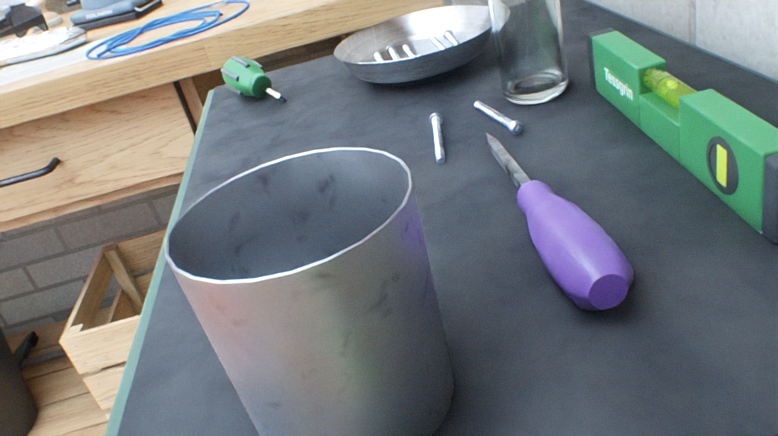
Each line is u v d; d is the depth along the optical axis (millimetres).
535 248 327
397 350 215
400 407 225
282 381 210
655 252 302
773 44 436
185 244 235
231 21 822
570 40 585
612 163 381
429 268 231
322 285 191
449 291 313
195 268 238
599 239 270
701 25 513
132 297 1333
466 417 245
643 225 322
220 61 804
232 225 258
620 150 392
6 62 913
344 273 193
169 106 864
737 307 261
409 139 479
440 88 556
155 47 791
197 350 319
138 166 895
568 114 453
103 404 1112
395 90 579
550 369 256
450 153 443
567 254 271
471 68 582
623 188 355
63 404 1311
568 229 281
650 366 245
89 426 1240
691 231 309
